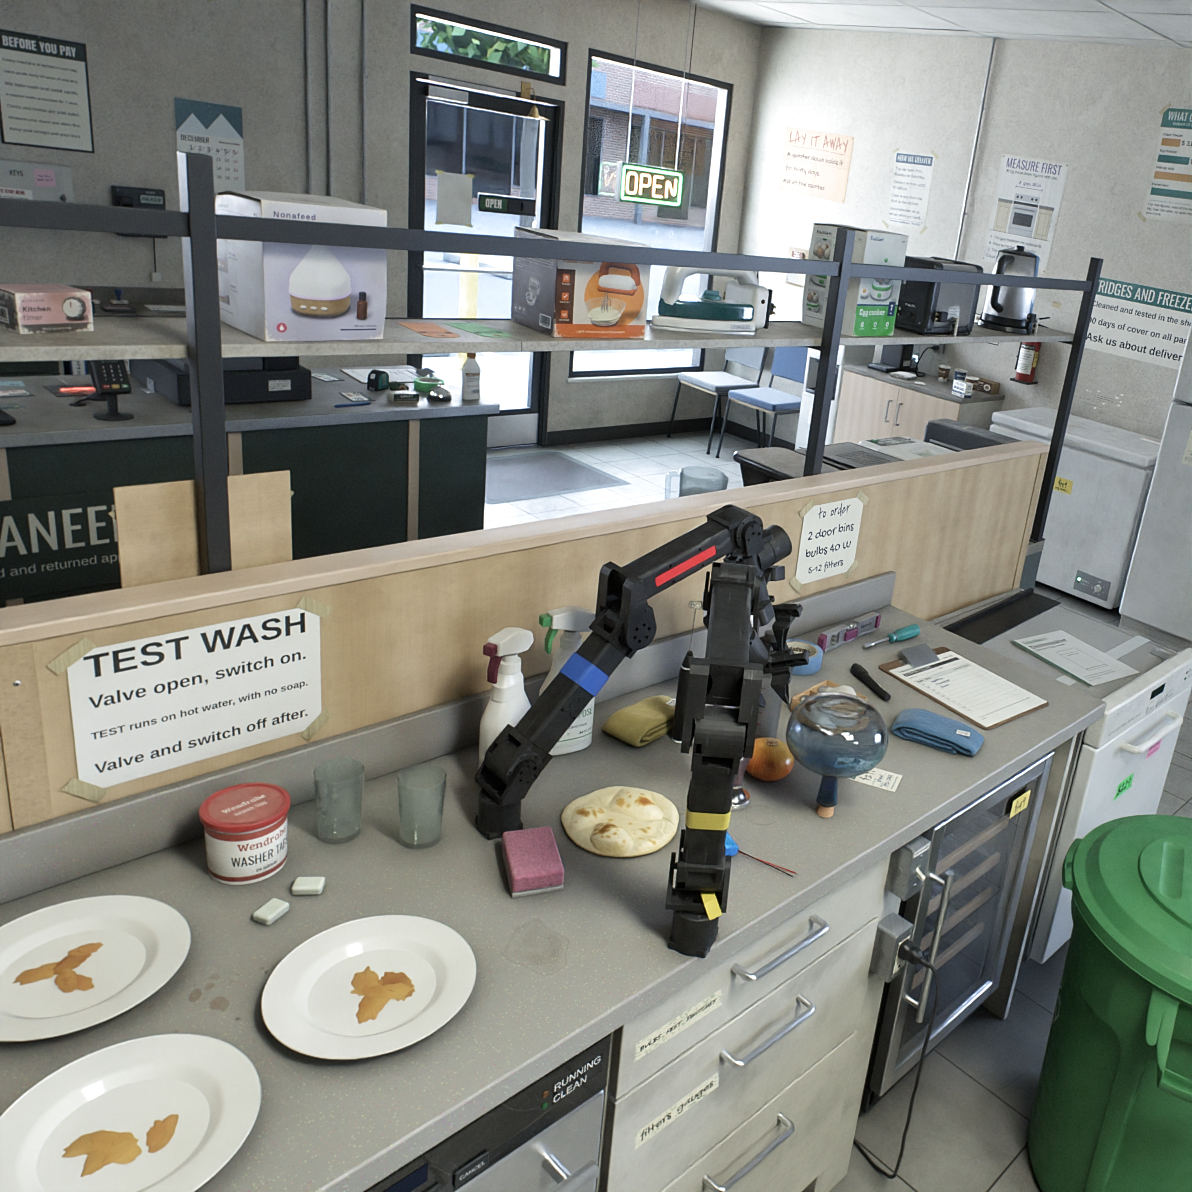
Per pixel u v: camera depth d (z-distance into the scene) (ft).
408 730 5.400
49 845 4.237
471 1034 3.929
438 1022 3.884
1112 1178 6.460
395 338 5.200
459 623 5.523
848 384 21.246
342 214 4.774
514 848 4.817
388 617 5.185
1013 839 7.935
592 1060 4.253
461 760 5.611
